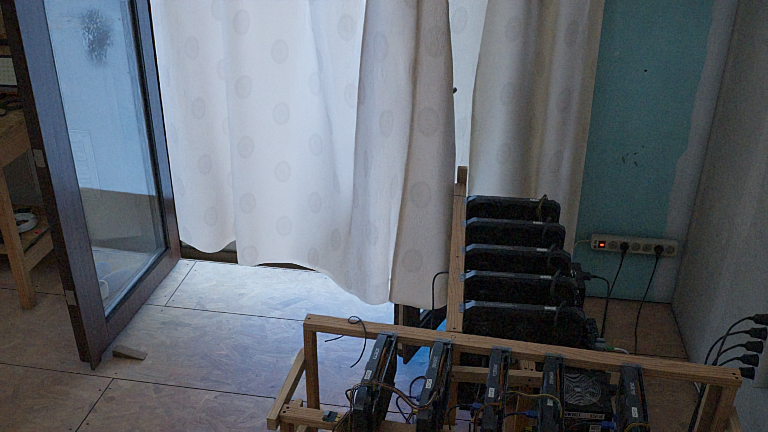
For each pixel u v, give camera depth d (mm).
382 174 2342
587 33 2533
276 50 2697
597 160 2922
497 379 1441
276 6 2630
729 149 2556
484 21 2526
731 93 2577
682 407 2610
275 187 2924
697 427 1581
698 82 2720
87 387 2671
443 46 2111
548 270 1960
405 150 2375
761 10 2330
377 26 2158
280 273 3363
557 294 1875
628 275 3139
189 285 3268
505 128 2725
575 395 1849
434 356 1501
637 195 2965
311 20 2517
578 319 1733
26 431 2470
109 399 2618
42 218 3300
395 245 2402
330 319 1633
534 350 1544
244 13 2587
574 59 2565
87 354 2732
